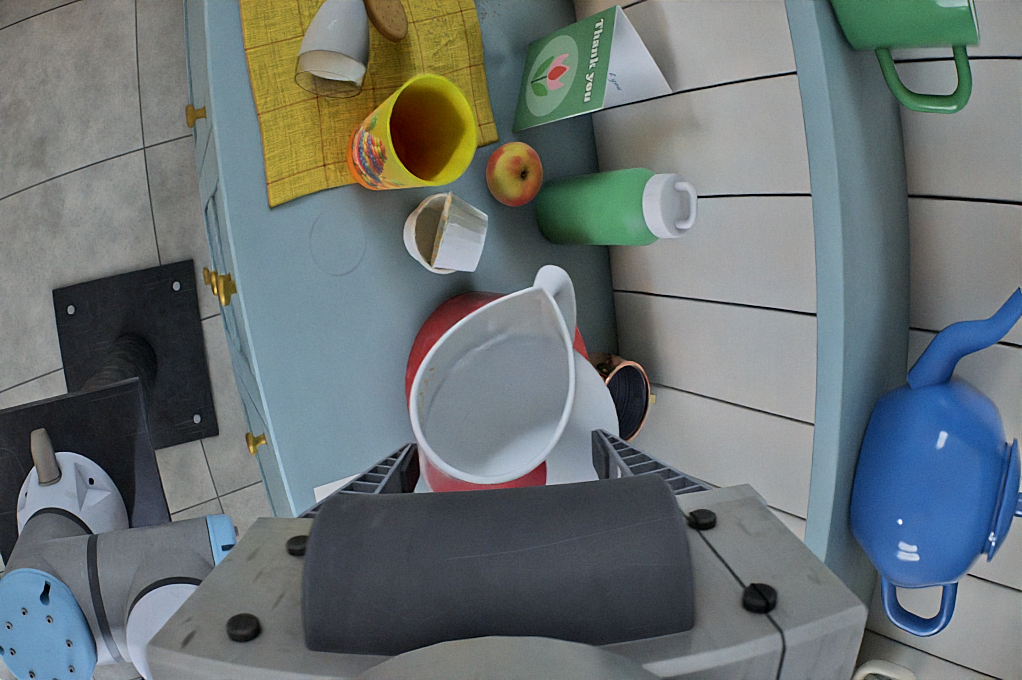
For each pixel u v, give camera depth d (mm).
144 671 252
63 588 254
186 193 1149
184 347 1175
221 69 425
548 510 82
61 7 873
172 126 1105
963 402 249
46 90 895
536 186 564
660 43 542
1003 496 213
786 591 73
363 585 74
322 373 514
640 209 504
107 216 1041
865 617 62
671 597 71
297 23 457
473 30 561
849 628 62
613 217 525
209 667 66
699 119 529
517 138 608
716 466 618
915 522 248
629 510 80
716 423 606
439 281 574
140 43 1021
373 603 73
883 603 327
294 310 493
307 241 493
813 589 72
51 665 233
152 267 1112
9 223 886
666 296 638
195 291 1178
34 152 903
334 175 499
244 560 98
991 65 249
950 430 244
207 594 84
